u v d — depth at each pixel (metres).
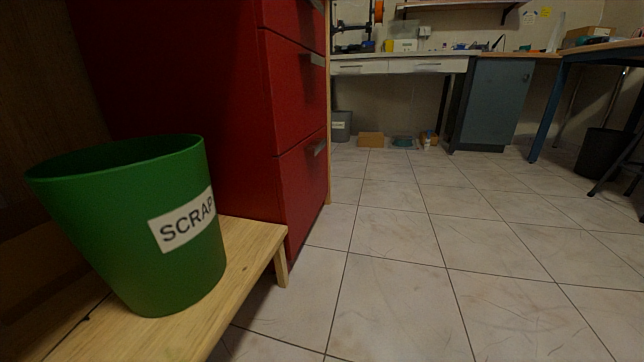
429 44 1.778
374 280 0.572
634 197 0.916
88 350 0.237
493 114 1.481
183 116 0.448
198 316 0.290
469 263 0.612
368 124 2.214
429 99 1.960
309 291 0.545
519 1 1.346
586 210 0.837
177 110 0.445
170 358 0.238
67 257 0.318
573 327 0.415
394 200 0.977
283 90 0.416
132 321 0.278
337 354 0.407
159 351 0.245
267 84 0.369
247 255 0.404
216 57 0.371
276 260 0.511
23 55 0.376
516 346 0.397
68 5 0.407
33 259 0.277
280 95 0.406
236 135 0.431
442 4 1.491
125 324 0.274
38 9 0.383
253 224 0.499
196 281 0.297
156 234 0.234
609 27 1.221
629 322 0.403
